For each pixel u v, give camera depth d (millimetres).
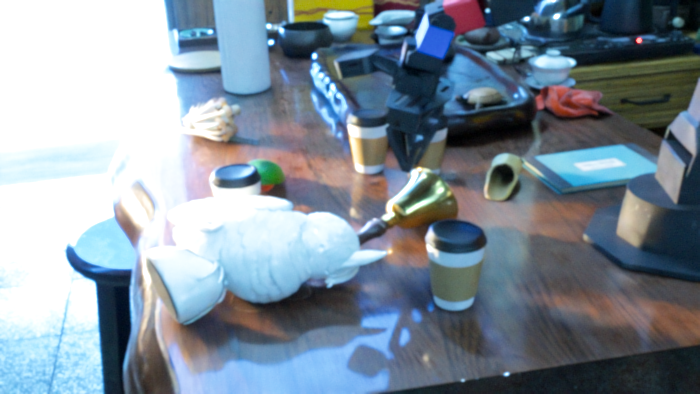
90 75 4348
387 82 1581
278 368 812
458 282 870
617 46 1936
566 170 1233
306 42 1886
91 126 3586
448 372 801
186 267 854
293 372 806
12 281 2350
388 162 1308
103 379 1826
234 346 849
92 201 2852
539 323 876
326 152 1354
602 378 830
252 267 866
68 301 2243
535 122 1469
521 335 856
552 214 1121
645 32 2045
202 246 890
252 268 866
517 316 890
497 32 1921
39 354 2016
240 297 901
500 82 1554
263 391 779
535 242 1047
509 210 1135
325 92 1565
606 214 1096
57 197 2890
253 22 1591
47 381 1916
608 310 897
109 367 1535
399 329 871
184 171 1290
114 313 1480
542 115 1504
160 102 1624
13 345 2054
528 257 1011
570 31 1974
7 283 2340
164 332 875
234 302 928
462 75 1614
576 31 1981
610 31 2056
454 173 1258
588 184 1186
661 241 983
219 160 1331
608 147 1317
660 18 2178
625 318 882
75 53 4793
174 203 1180
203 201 951
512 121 1393
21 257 2483
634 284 946
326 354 832
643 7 2012
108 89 4102
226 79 1660
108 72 4395
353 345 846
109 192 2921
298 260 885
